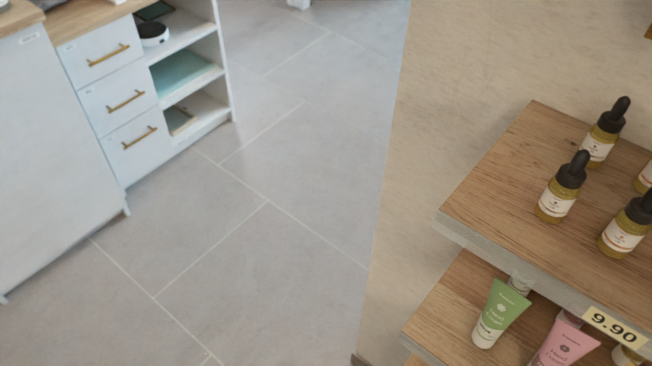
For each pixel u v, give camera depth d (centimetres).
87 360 163.9
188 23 204.8
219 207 208.7
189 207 208.4
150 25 196.8
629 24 50.5
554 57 57.8
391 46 293.1
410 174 87.8
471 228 49.0
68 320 173.4
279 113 250.4
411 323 73.7
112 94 178.2
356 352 158.4
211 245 195.6
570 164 44.6
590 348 58.0
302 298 180.4
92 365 162.8
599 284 44.7
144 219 203.8
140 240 196.7
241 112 250.5
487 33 61.6
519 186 52.7
